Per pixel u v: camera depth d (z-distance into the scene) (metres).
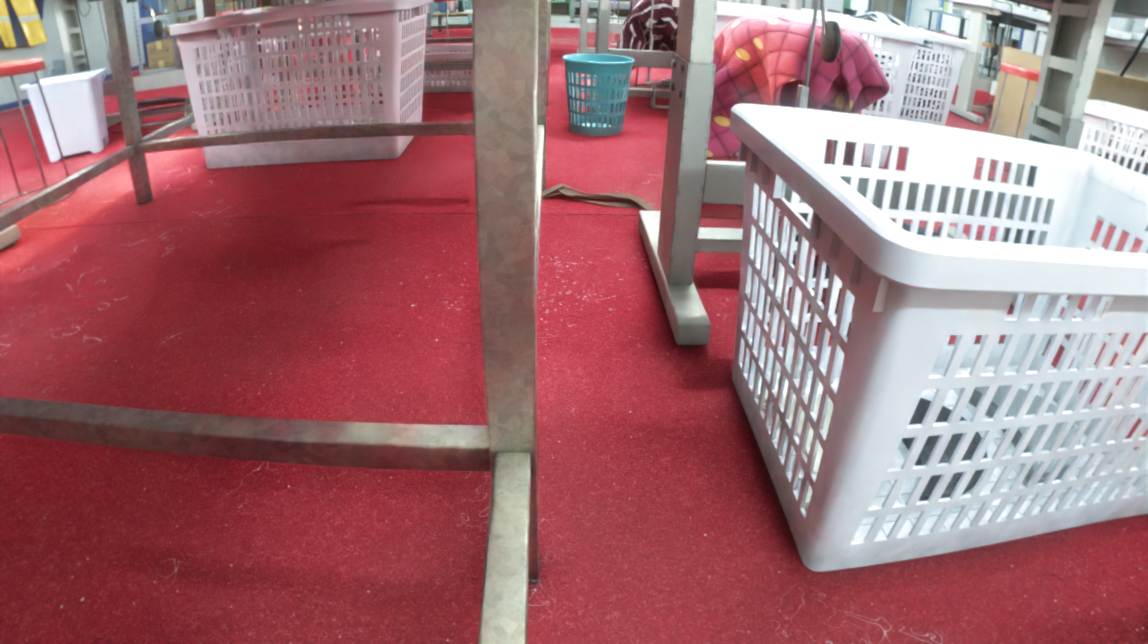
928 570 0.621
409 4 1.727
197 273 1.211
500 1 0.359
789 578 0.627
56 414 0.516
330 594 0.586
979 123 3.299
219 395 0.861
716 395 0.916
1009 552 0.630
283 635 0.534
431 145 2.081
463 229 1.434
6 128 2.924
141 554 0.589
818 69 1.343
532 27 0.368
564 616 0.586
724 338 1.056
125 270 1.219
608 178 1.797
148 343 0.969
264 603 0.564
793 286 0.663
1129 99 2.184
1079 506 0.627
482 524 0.689
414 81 2.080
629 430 0.843
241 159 1.890
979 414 0.514
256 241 1.360
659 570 0.640
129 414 0.531
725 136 1.558
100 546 0.586
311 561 0.621
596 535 0.682
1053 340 0.472
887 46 1.877
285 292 1.148
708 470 0.778
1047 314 0.454
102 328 1.002
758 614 0.587
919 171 0.833
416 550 0.650
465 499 0.722
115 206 1.596
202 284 1.168
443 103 2.729
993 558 0.625
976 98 4.529
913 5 9.142
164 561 0.587
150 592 0.547
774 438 0.757
